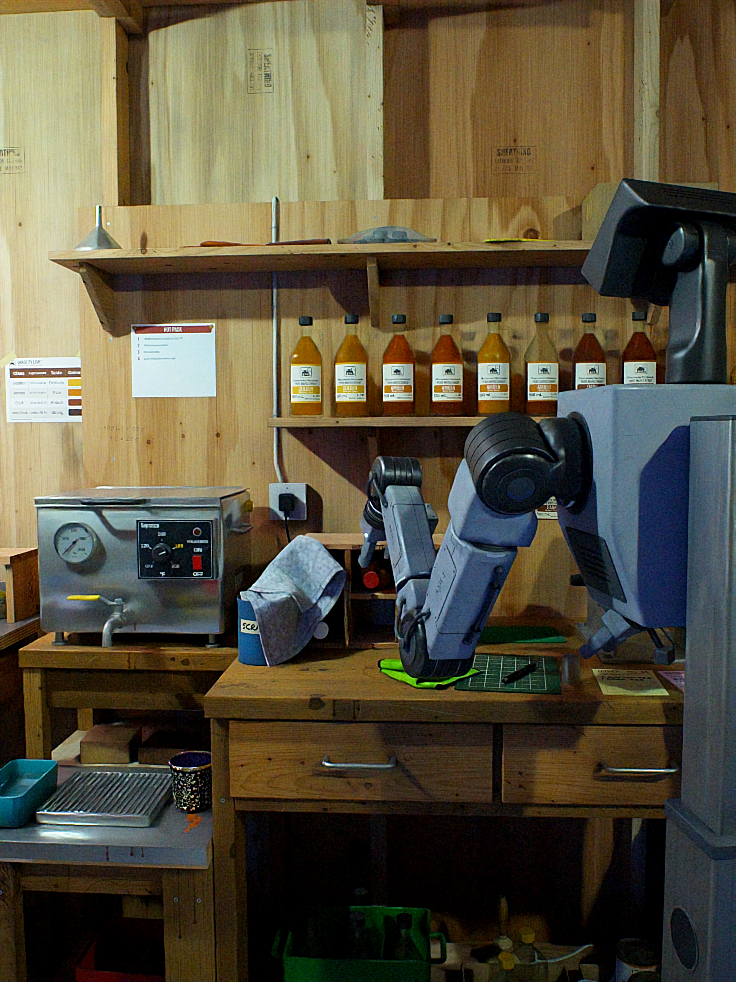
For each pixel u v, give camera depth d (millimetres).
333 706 1395
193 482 2032
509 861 2152
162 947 1844
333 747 1412
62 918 2237
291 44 2047
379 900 2089
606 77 2008
